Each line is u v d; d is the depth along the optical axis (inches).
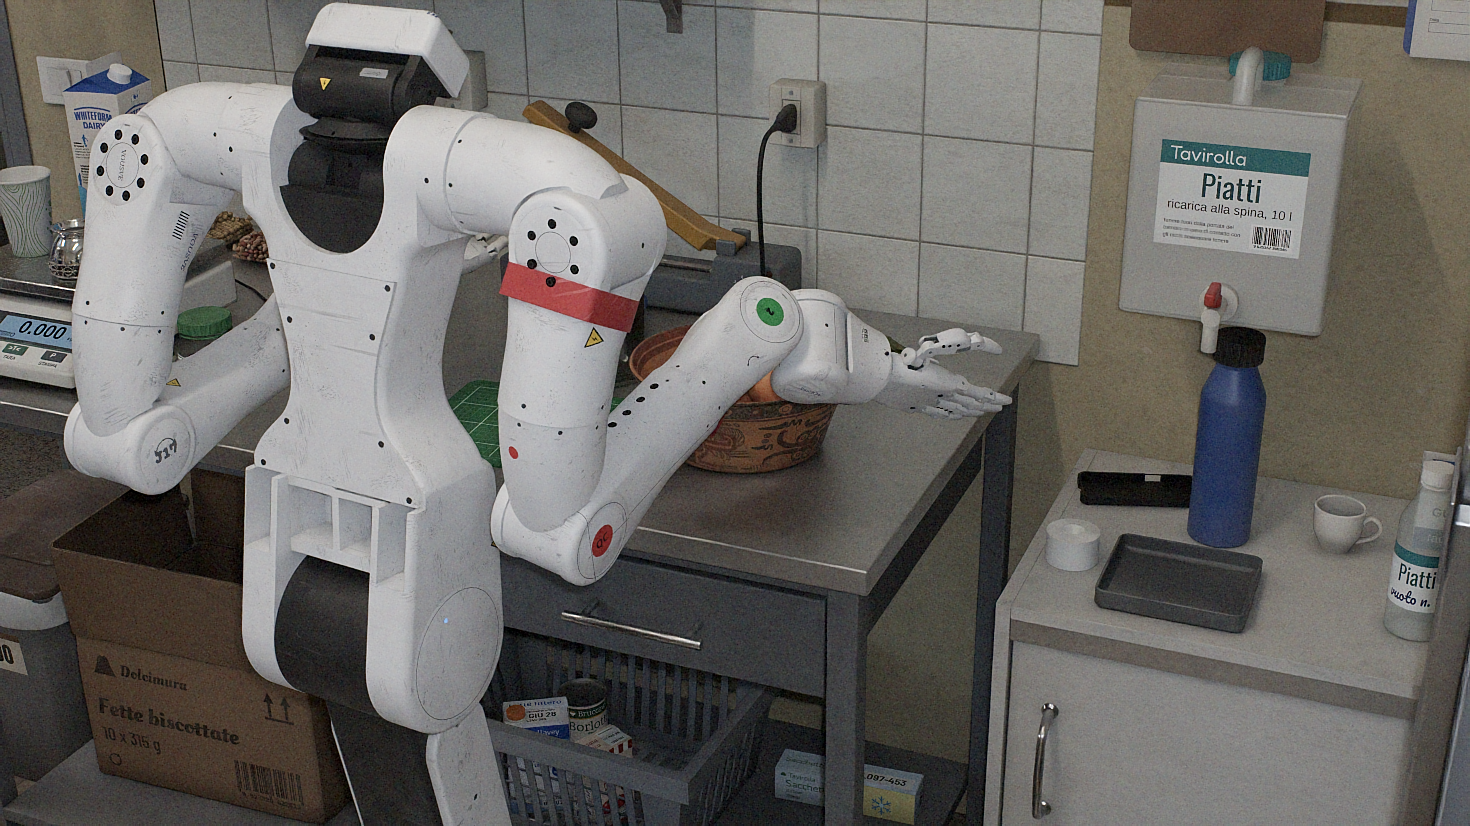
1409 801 45.54
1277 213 76.56
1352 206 85.48
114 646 100.57
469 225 57.72
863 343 69.54
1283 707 77.36
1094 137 89.34
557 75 100.26
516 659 109.95
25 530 115.99
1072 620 79.42
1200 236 78.31
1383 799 77.14
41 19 113.83
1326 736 77.07
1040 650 81.19
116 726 103.25
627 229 55.75
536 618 80.19
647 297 97.11
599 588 78.04
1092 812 83.47
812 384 67.96
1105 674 80.31
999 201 92.61
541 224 55.31
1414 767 44.97
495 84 102.13
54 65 114.46
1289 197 76.09
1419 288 85.69
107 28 111.93
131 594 97.82
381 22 59.62
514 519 59.94
